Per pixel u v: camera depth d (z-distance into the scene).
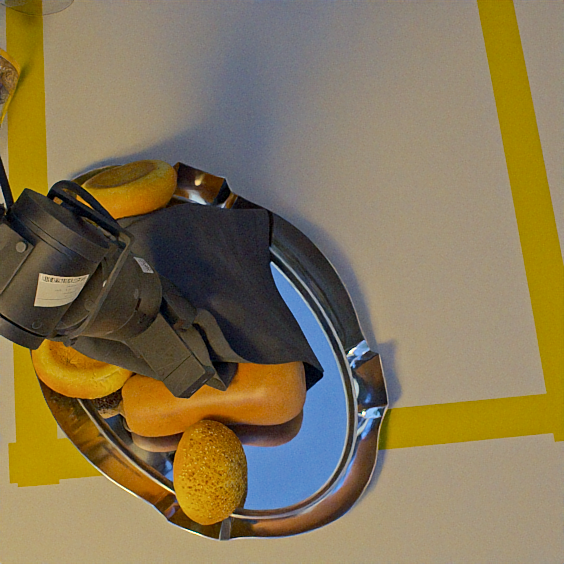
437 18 1.147
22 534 0.997
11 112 1.110
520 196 1.093
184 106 1.115
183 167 1.077
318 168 1.098
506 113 1.118
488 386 1.041
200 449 0.947
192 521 0.991
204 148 1.103
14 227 0.745
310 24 1.142
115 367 0.997
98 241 0.766
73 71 1.124
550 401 1.037
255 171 1.097
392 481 1.015
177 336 0.877
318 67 1.129
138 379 0.995
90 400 1.031
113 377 0.995
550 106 1.121
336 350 1.045
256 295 1.033
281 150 1.103
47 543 0.995
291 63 1.130
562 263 1.075
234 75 1.125
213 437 0.957
